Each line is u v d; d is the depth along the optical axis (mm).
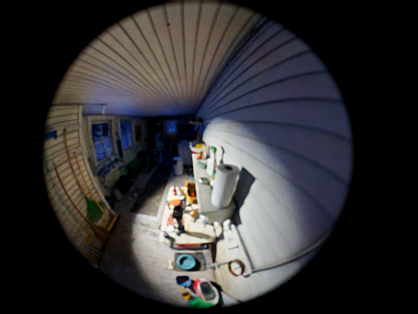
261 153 282
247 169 369
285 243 73
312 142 83
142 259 452
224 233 503
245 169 395
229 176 346
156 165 3569
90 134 886
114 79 361
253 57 179
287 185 156
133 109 1687
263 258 104
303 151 111
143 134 3601
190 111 3129
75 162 359
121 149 2020
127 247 537
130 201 1553
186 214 945
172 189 1343
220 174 366
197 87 983
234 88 426
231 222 407
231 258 290
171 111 2884
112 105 945
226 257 347
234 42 186
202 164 885
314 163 79
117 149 1930
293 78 80
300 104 96
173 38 172
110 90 494
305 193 91
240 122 433
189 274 382
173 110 2724
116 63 195
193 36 172
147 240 824
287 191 150
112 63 171
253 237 222
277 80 137
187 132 4504
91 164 945
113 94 616
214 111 930
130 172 2362
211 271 431
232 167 398
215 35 157
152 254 603
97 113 930
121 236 675
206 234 683
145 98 1164
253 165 332
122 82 475
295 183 127
